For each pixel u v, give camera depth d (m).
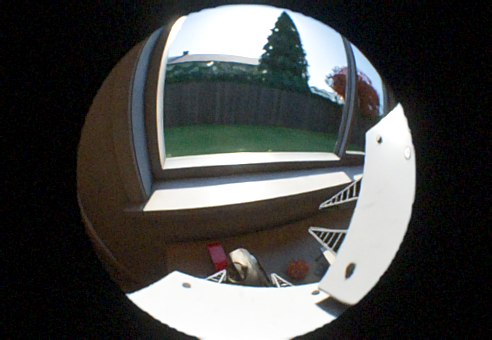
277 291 0.068
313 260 0.435
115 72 0.124
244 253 0.158
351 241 0.051
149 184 0.377
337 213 0.664
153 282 0.680
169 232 0.441
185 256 0.414
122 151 0.246
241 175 0.516
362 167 0.762
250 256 0.155
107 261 0.441
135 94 0.216
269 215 0.545
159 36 0.167
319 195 0.575
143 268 0.543
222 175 0.504
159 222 0.405
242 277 0.130
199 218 0.429
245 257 0.152
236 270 0.138
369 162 0.066
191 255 0.423
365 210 0.053
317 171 0.610
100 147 0.215
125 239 0.395
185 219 0.415
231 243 0.495
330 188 0.520
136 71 0.172
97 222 0.300
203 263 0.406
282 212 0.563
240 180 0.490
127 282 0.553
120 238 0.384
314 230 0.133
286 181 0.513
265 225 0.575
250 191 0.445
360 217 0.055
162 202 0.354
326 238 0.105
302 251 0.475
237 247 0.482
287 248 0.489
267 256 0.457
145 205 0.330
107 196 0.287
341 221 0.611
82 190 0.209
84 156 0.181
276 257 0.454
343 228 0.569
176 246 0.440
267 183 0.491
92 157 0.208
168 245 0.434
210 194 0.413
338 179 0.570
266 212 0.529
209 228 0.485
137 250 0.447
